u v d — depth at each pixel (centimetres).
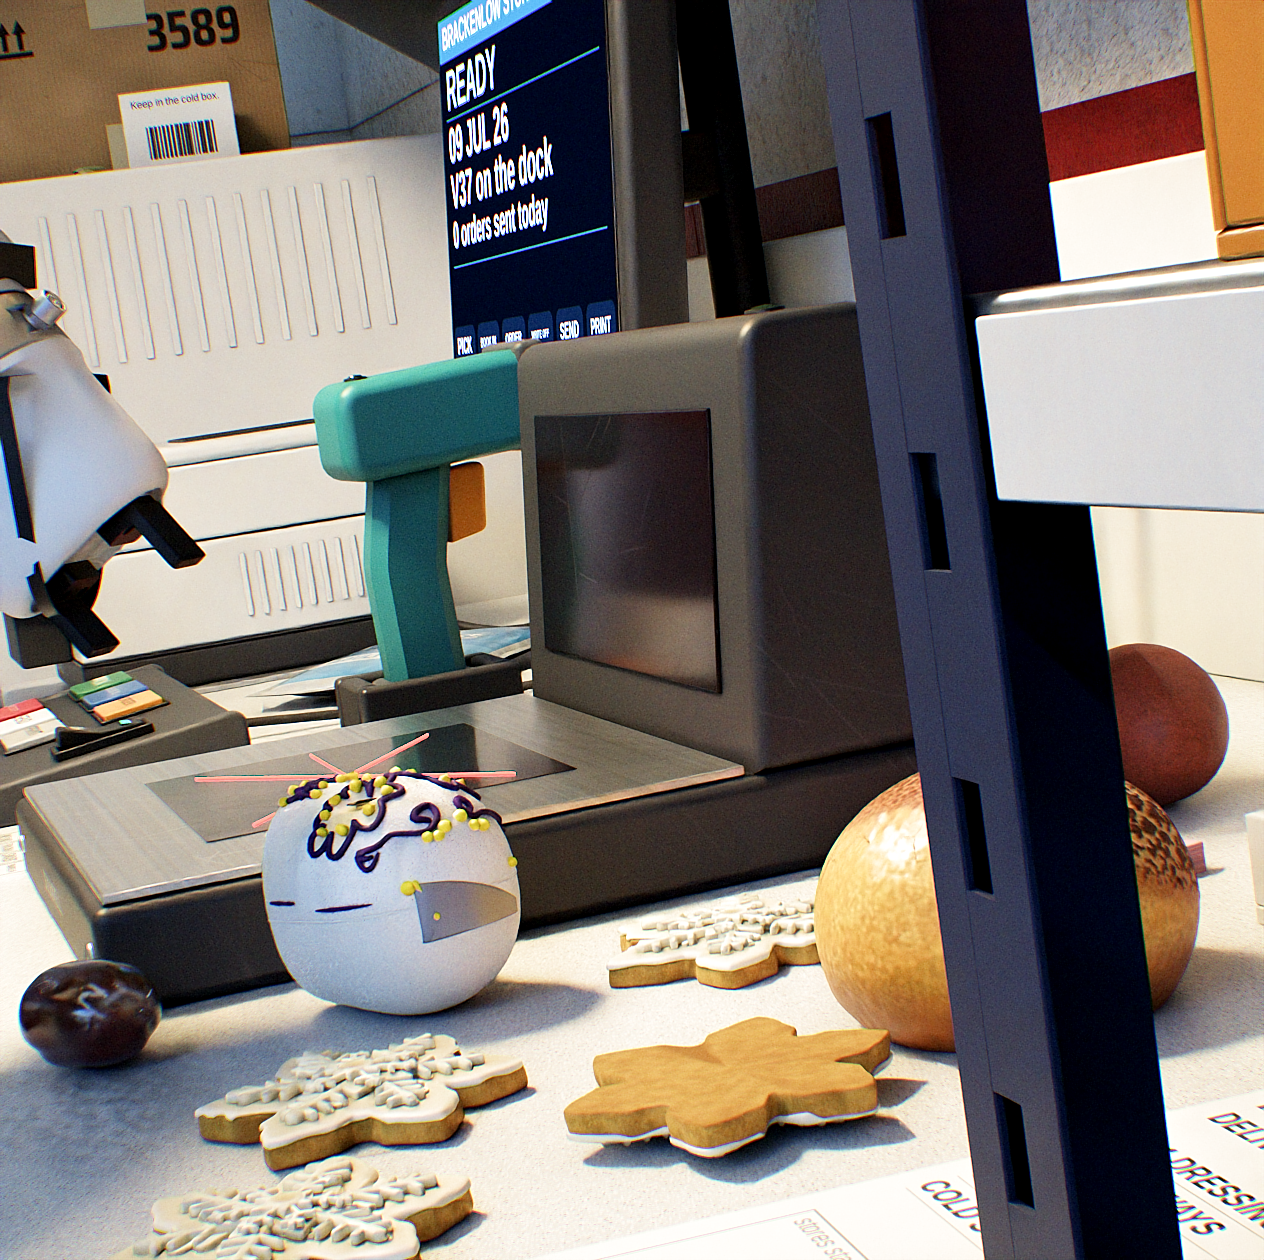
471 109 161.6
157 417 207.1
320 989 82.1
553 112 145.0
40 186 203.1
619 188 135.3
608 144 136.0
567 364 111.9
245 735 133.7
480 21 158.2
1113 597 131.4
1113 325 32.8
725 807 92.6
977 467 37.2
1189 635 124.8
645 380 102.0
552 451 114.4
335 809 80.5
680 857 92.2
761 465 92.2
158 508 82.9
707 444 95.3
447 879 78.6
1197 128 120.4
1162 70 122.4
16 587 81.6
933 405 38.1
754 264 155.7
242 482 176.5
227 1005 86.4
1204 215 109.4
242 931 87.5
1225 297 30.2
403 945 78.3
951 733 39.6
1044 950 38.1
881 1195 58.8
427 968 78.6
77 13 217.9
